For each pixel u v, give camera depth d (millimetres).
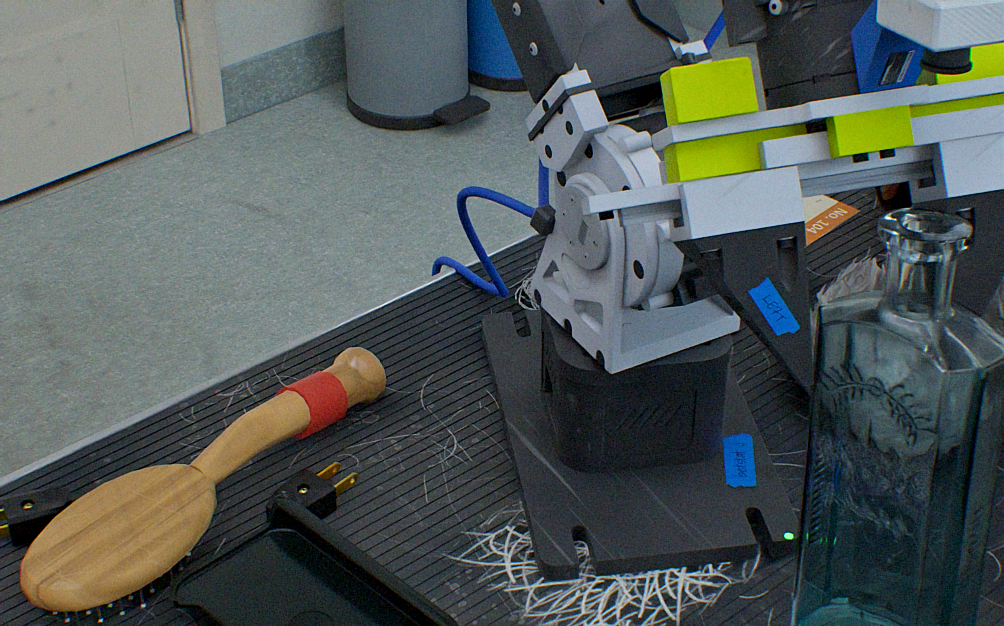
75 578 757
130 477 815
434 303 991
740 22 613
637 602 786
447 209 2585
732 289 613
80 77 2602
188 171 2689
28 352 2288
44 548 774
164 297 2395
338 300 2384
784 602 787
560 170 788
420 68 2732
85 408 2185
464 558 813
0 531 816
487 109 2771
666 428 837
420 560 812
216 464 822
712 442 849
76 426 2154
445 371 936
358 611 761
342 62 2926
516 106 2860
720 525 813
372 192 2629
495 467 869
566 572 795
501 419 902
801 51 602
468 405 912
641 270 760
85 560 767
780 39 608
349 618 757
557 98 767
